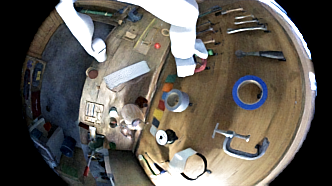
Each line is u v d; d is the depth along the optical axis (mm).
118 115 742
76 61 993
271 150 80
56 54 663
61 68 820
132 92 793
